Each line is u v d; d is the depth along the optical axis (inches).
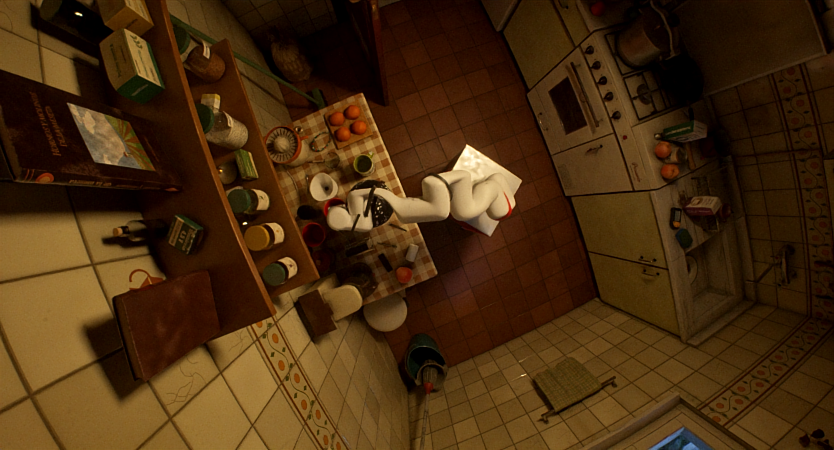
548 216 80.91
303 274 30.81
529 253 81.42
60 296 10.78
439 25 75.13
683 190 46.57
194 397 16.66
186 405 15.75
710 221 46.37
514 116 78.22
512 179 54.51
